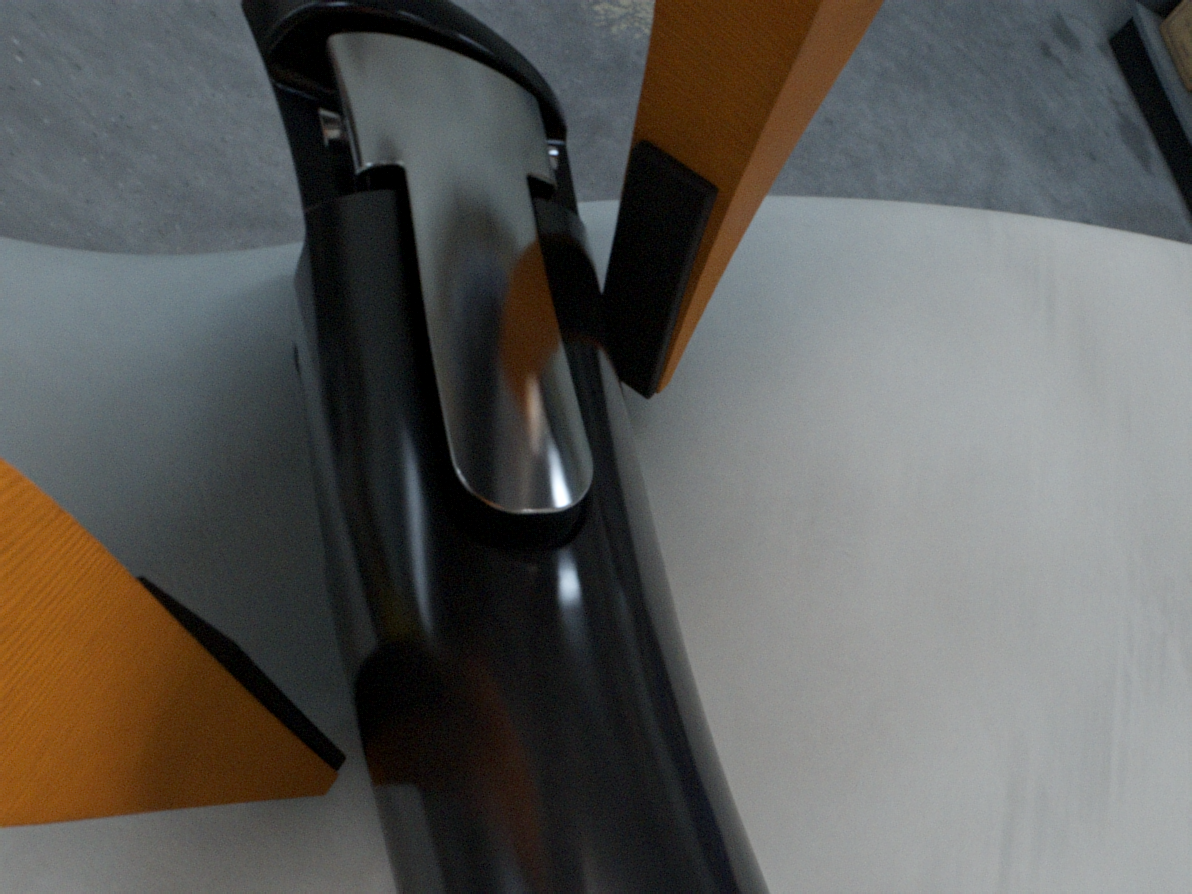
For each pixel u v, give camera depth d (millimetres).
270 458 64
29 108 458
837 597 107
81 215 469
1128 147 1397
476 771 51
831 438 105
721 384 95
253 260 61
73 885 55
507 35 652
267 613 66
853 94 951
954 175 1075
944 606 118
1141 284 154
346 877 72
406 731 51
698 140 51
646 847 56
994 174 1131
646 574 61
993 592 125
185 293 57
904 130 1011
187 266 58
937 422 117
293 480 66
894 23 996
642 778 57
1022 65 1191
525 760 52
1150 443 153
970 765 122
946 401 118
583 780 54
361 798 72
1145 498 151
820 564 105
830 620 106
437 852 52
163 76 496
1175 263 164
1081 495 138
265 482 64
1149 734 151
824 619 105
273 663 67
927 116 1040
